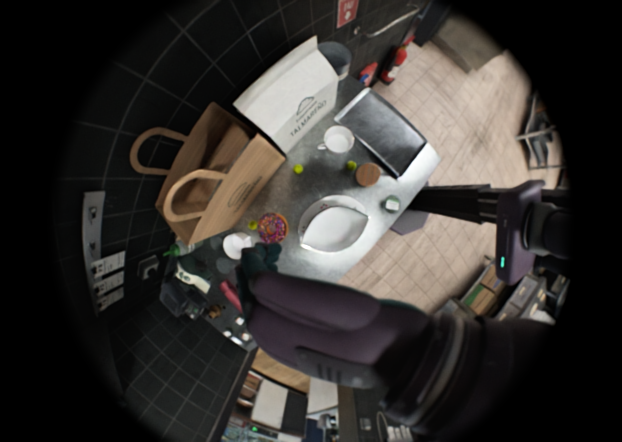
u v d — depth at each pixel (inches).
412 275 58.45
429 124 47.01
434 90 43.20
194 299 23.08
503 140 41.83
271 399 61.82
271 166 18.15
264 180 19.71
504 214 9.49
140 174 9.21
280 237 20.42
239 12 4.82
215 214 14.31
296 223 21.74
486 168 46.72
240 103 10.02
